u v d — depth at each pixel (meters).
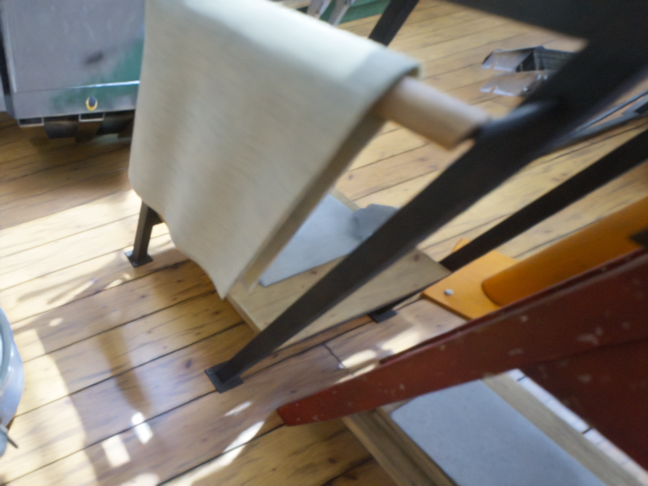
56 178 1.235
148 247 0.949
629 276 0.255
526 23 0.215
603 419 0.299
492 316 0.561
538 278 0.761
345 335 0.830
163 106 0.439
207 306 0.896
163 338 0.850
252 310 0.648
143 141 0.514
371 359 0.793
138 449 0.708
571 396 0.313
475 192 0.265
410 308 0.863
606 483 0.500
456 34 1.742
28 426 0.746
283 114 0.291
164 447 0.708
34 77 0.878
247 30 0.298
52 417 0.754
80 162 1.282
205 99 0.371
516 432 0.516
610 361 0.284
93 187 1.196
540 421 0.551
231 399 0.757
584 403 0.307
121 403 0.764
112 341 0.852
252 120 0.322
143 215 0.832
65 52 0.852
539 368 0.326
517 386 0.584
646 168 1.111
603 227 0.665
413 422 0.531
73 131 1.333
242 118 0.330
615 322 0.269
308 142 0.278
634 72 0.187
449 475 0.489
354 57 0.237
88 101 0.895
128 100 0.915
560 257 0.723
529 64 1.413
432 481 0.512
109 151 1.314
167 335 0.854
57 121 1.307
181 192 0.473
